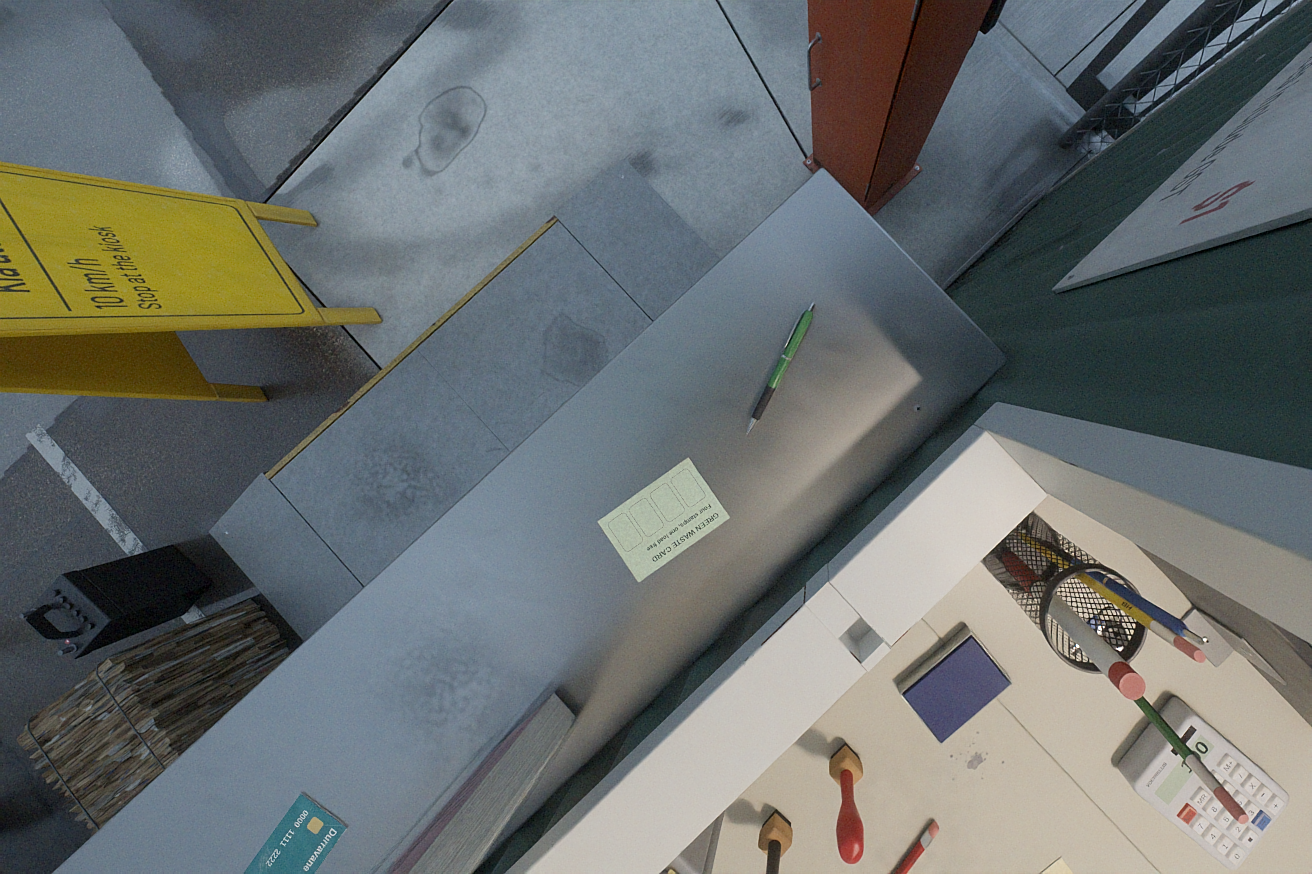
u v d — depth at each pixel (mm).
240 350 1271
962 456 244
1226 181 257
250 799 292
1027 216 1155
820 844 333
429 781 292
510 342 1232
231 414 1262
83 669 1229
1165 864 333
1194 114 546
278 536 1220
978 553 242
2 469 1255
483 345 1232
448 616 297
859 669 239
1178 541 134
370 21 1317
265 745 293
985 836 334
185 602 1206
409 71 1310
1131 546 344
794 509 301
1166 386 177
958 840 333
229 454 1257
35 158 1297
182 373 1099
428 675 295
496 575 299
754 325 307
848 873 332
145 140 1300
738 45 1314
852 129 917
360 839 290
